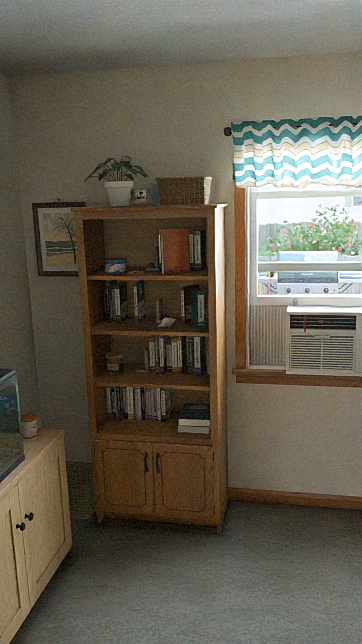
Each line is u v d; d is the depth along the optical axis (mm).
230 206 3019
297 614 2461
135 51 2622
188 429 3019
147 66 2933
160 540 3015
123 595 2608
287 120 2783
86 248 2914
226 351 3190
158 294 3184
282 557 2847
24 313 3297
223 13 2104
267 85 2848
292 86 2827
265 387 3210
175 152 3010
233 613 2477
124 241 3152
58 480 2708
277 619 2435
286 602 2534
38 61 2762
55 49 2548
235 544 2963
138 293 3055
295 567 2769
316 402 3173
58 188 3179
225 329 3128
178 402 3310
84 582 2703
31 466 2405
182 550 2925
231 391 3255
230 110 2909
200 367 3047
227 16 2141
